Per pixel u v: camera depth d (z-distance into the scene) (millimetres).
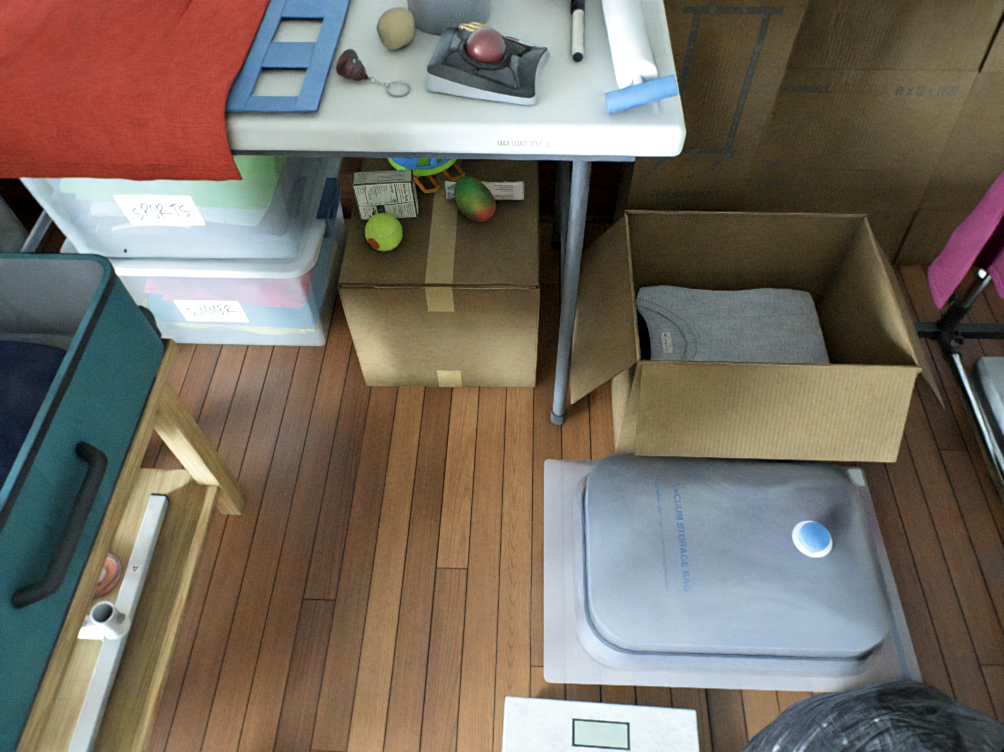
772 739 907
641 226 1404
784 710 1043
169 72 874
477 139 850
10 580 697
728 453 1227
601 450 1431
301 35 951
